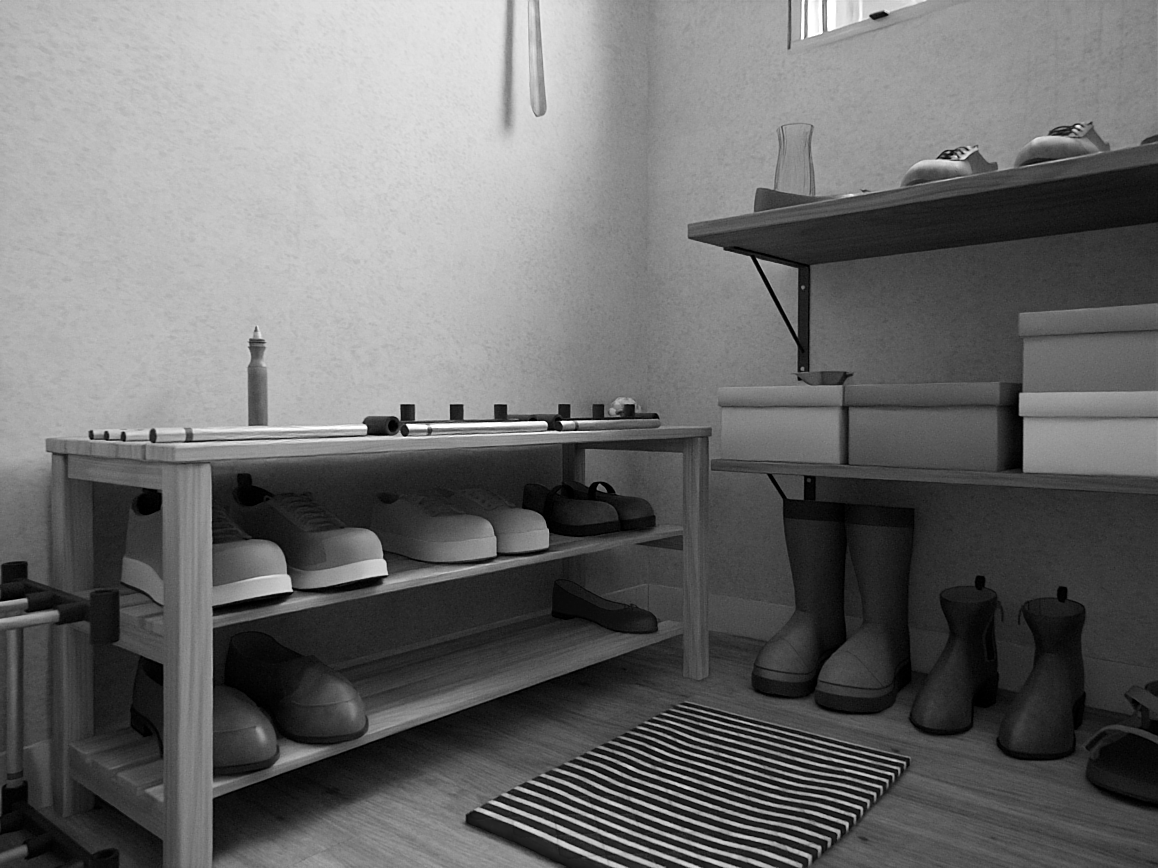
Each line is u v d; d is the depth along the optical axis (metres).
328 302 1.402
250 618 0.970
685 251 1.967
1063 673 1.320
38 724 1.106
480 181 1.642
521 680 1.294
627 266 1.980
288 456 0.957
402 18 1.504
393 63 1.491
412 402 1.530
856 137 1.705
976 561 1.576
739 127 1.871
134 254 1.181
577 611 1.647
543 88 1.702
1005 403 1.236
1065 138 1.185
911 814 1.073
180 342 1.227
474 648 1.465
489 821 1.027
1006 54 1.531
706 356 1.936
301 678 1.107
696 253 1.948
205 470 0.892
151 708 1.077
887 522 1.492
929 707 1.334
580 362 1.864
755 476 1.862
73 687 1.079
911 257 1.640
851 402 1.359
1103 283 1.442
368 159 1.455
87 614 0.896
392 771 1.196
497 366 1.681
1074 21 1.464
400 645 1.519
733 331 1.890
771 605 1.834
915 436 1.299
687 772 1.172
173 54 1.217
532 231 1.748
